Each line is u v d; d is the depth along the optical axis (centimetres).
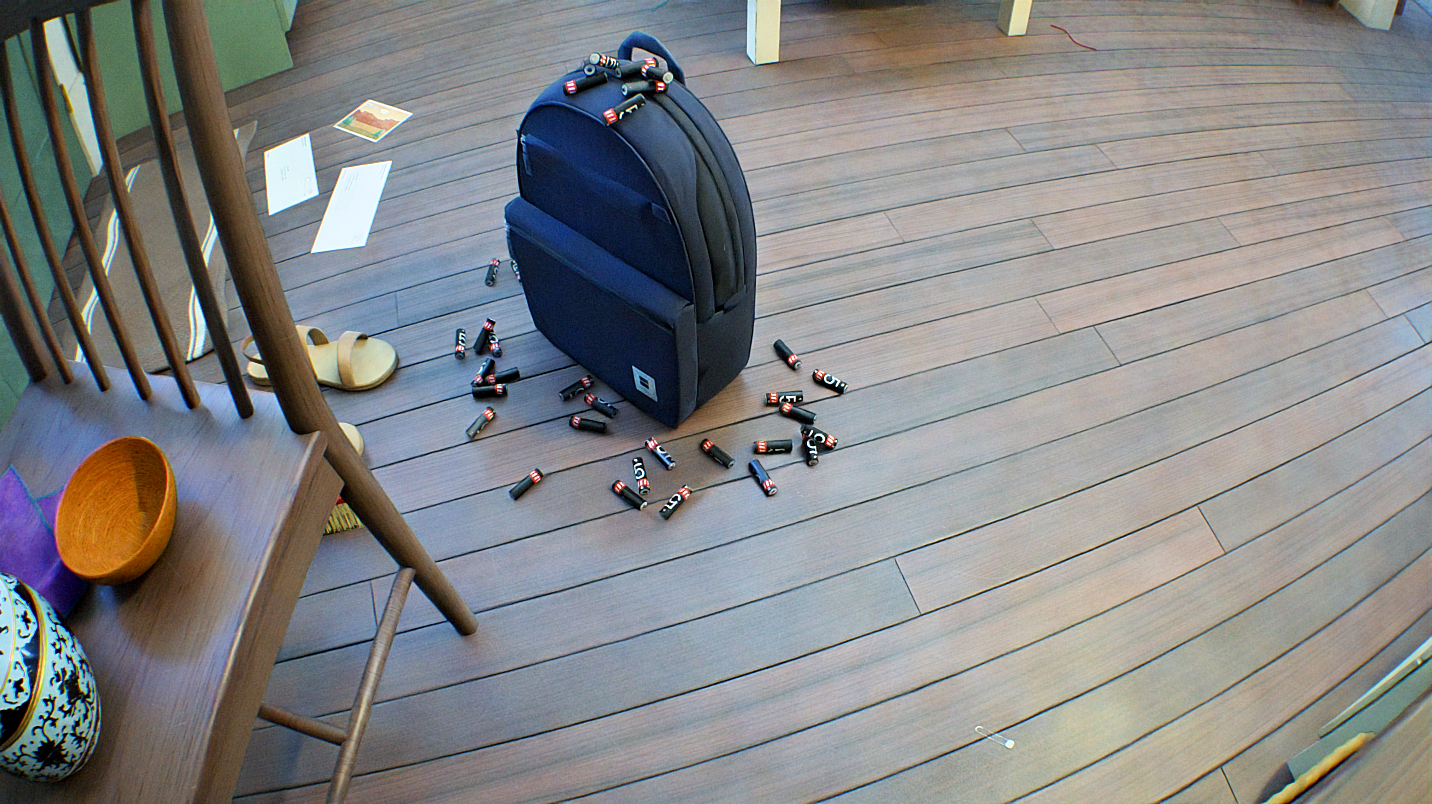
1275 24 208.5
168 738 46.1
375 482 71.4
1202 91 176.3
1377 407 121.3
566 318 117.4
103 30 145.8
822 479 113.4
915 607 102.7
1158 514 110.0
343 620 100.3
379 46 183.0
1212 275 138.0
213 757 46.9
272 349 54.8
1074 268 137.4
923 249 139.0
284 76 178.3
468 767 90.3
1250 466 114.5
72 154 147.1
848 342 127.3
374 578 104.0
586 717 94.4
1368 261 143.9
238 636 51.2
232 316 131.0
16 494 55.8
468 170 151.6
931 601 103.2
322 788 87.3
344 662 97.0
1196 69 182.7
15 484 56.7
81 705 41.9
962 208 145.4
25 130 122.4
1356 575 103.0
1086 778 89.4
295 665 96.2
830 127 158.6
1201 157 159.4
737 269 100.9
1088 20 192.9
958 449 116.2
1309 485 112.3
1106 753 91.0
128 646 49.7
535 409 119.7
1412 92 197.9
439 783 88.9
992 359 125.5
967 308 131.4
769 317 129.8
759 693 96.5
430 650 98.6
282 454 59.8
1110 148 158.6
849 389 122.0
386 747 91.0
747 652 99.4
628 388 117.9
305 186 150.8
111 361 124.3
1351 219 151.7
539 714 94.5
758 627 101.3
